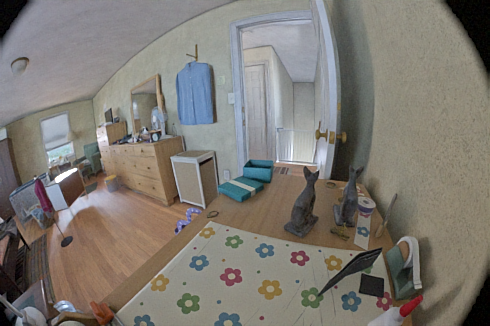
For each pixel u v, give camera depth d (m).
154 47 1.617
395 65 0.215
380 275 0.166
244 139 1.622
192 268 0.256
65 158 2.740
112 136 2.296
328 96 0.538
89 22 0.534
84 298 0.511
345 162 0.948
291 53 2.552
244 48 2.414
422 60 0.095
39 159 1.870
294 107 5.967
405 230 0.211
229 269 0.255
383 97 0.348
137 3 0.655
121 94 2.339
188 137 1.935
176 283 0.221
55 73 0.917
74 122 2.841
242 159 1.687
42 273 0.434
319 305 0.161
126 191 2.265
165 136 1.739
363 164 0.595
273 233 0.339
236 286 0.219
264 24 1.054
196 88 1.474
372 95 0.440
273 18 0.946
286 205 0.441
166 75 1.721
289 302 0.179
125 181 2.285
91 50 1.052
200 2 0.938
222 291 0.211
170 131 2.044
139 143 1.703
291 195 0.492
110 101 2.641
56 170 2.476
